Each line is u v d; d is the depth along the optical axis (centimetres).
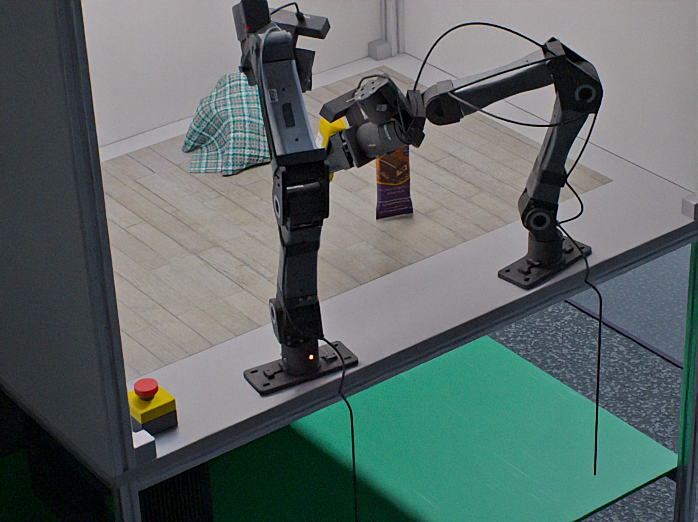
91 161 272.4
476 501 393.3
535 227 343.3
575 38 387.3
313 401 321.4
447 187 379.7
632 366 478.5
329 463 406.9
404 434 415.1
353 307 341.1
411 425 418.0
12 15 269.8
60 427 310.1
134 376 324.1
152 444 301.7
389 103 331.4
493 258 354.5
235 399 316.9
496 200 374.1
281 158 291.3
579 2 382.4
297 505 394.5
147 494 375.5
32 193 286.1
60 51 261.7
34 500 399.4
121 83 398.4
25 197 288.9
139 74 400.3
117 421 296.2
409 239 361.9
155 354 329.9
